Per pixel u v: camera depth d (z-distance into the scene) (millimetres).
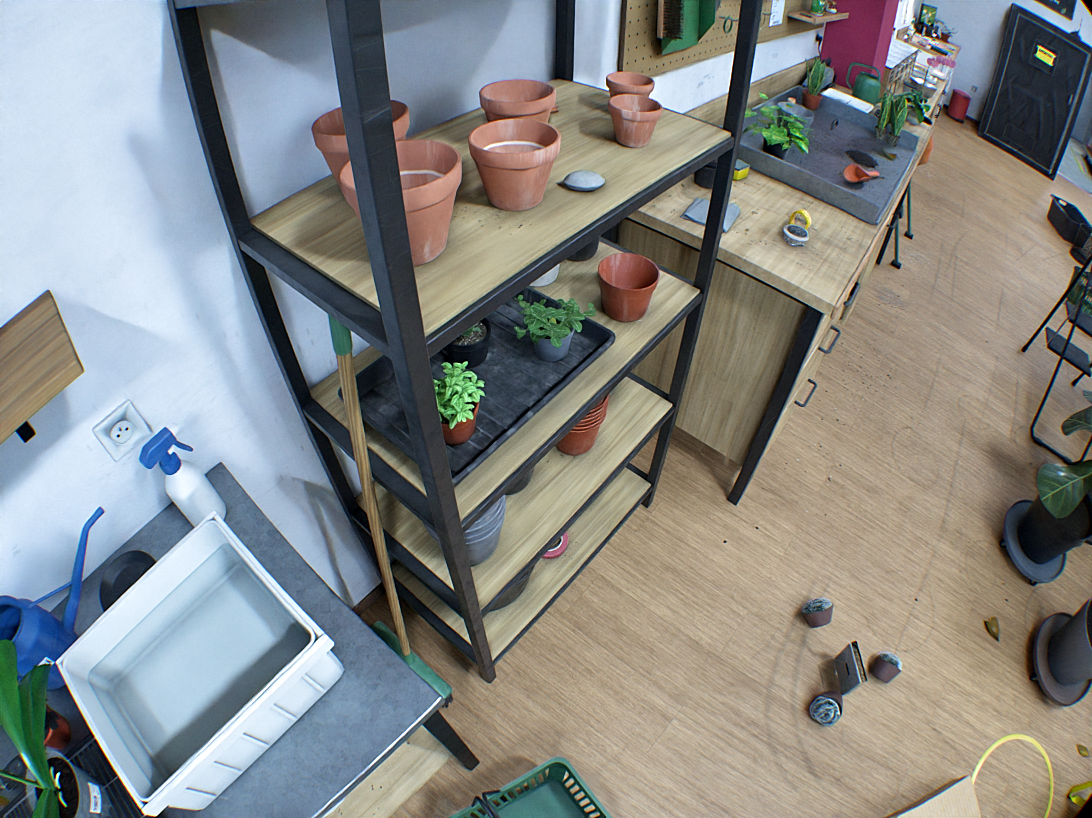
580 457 1441
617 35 1243
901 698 1440
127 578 813
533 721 1486
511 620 1550
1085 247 3255
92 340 672
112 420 747
